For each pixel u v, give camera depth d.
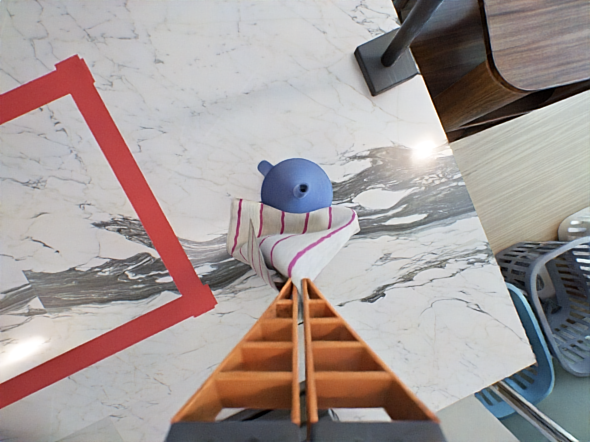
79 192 0.276
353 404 0.081
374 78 0.271
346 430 0.060
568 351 1.098
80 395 0.293
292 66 0.277
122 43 0.267
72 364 0.290
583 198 1.147
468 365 0.316
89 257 0.282
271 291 0.296
